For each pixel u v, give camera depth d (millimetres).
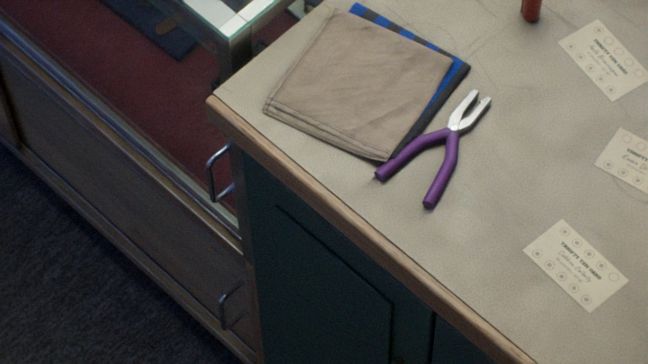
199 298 2415
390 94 1632
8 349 2516
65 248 2604
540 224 1565
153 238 2384
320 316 1857
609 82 1645
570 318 1514
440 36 1678
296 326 1948
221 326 2254
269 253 1856
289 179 1614
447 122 1625
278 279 1894
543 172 1594
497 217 1569
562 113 1628
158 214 2285
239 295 2255
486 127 1621
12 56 2237
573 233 1558
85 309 2549
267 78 1655
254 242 1870
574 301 1523
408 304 1641
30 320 2541
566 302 1522
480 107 1621
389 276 1630
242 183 1888
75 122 2288
